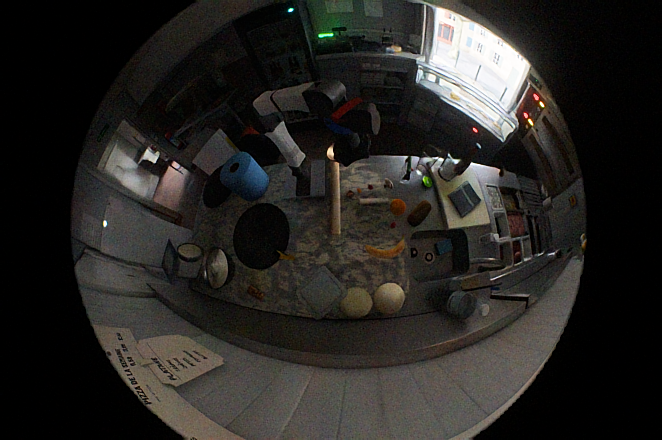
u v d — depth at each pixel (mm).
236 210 801
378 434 66
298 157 580
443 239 738
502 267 340
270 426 80
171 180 2535
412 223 612
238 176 616
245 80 1226
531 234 496
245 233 750
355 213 697
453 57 3020
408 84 1214
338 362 291
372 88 1621
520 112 470
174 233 1481
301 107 293
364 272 624
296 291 636
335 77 1266
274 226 735
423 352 263
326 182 761
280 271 674
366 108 253
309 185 736
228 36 672
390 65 1027
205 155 1239
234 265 715
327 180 763
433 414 71
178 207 2180
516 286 378
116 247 537
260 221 755
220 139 1288
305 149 1974
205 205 862
